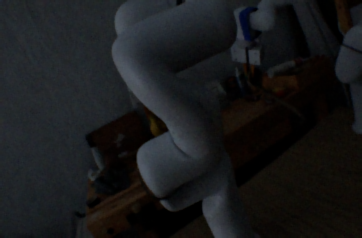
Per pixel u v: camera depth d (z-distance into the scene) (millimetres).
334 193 618
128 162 1101
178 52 285
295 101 1069
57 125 1168
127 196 798
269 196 732
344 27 986
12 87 1063
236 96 1352
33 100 1108
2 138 1073
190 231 730
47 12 1075
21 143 1109
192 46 288
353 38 627
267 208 687
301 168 787
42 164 1161
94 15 1159
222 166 468
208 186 463
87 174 1253
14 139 1095
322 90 1132
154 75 265
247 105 1172
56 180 1196
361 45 616
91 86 1204
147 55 268
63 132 1183
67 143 1197
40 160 1155
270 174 834
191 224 759
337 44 1360
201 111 299
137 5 355
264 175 844
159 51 274
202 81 1430
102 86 1224
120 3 1197
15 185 1118
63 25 1111
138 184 852
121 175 900
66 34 1123
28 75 1085
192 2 295
